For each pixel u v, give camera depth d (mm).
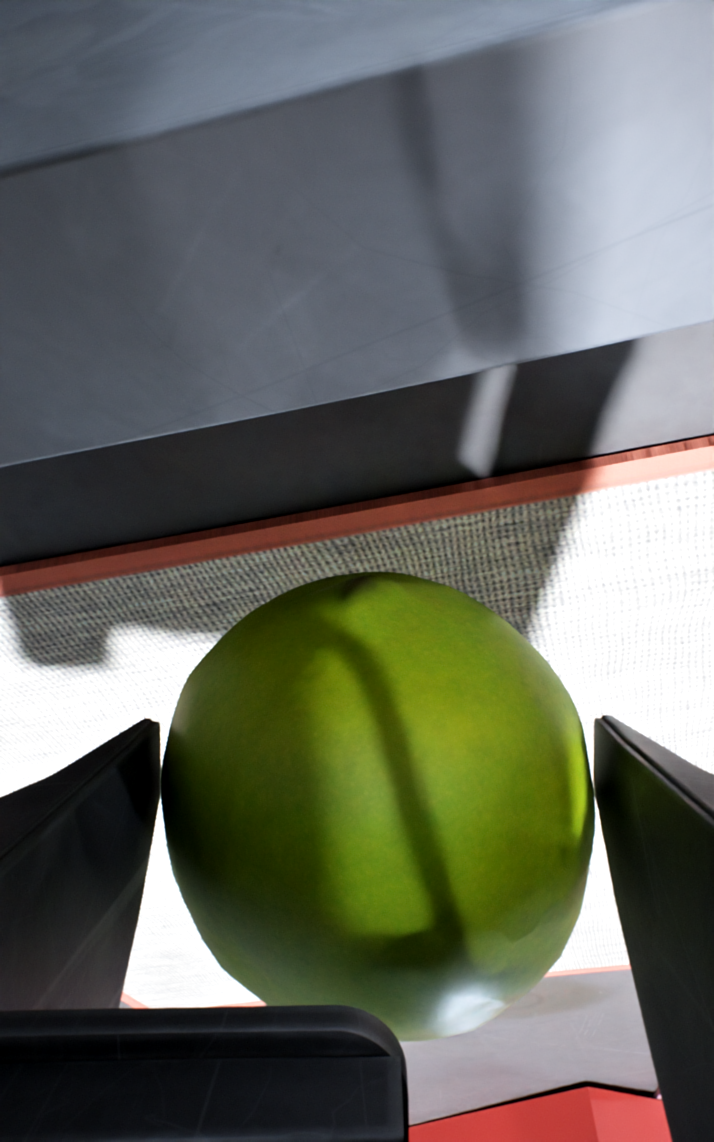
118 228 68
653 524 197
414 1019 124
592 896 366
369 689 121
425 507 190
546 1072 626
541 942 126
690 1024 107
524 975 128
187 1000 458
